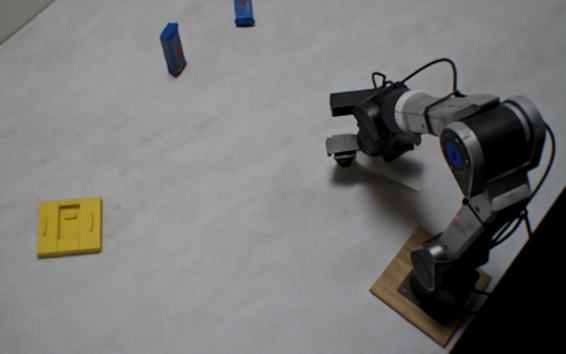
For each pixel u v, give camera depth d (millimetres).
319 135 1202
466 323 1062
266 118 1216
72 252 1092
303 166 1176
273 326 1055
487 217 751
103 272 1088
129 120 1209
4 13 1238
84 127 1202
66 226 1114
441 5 1332
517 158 740
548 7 1334
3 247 1104
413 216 1139
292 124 1211
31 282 1079
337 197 1151
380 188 1160
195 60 1267
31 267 1090
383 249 1113
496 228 812
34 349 1034
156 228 1122
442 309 1046
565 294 1916
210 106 1224
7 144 1185
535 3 1338
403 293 1067
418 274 975
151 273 1089
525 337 1862
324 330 1054
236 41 1287
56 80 1243
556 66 1274
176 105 1224
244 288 1081
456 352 1842
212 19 1308
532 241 789
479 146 691
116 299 1070
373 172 1163
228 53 1275
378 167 1171
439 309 1054
